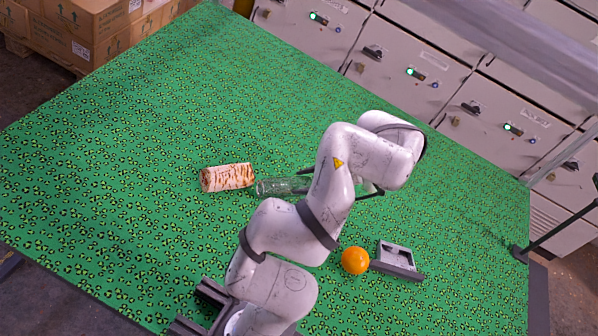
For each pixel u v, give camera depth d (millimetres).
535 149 2395
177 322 1008
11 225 1045
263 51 1827
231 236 1234
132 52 1552
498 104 2312
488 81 2256
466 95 2346
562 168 2407
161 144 1347
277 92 1694
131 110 1388
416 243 1462
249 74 1703
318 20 2378
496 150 2485
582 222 2573
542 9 1964
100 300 1012
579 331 2603
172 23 1731
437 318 1305
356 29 2339
